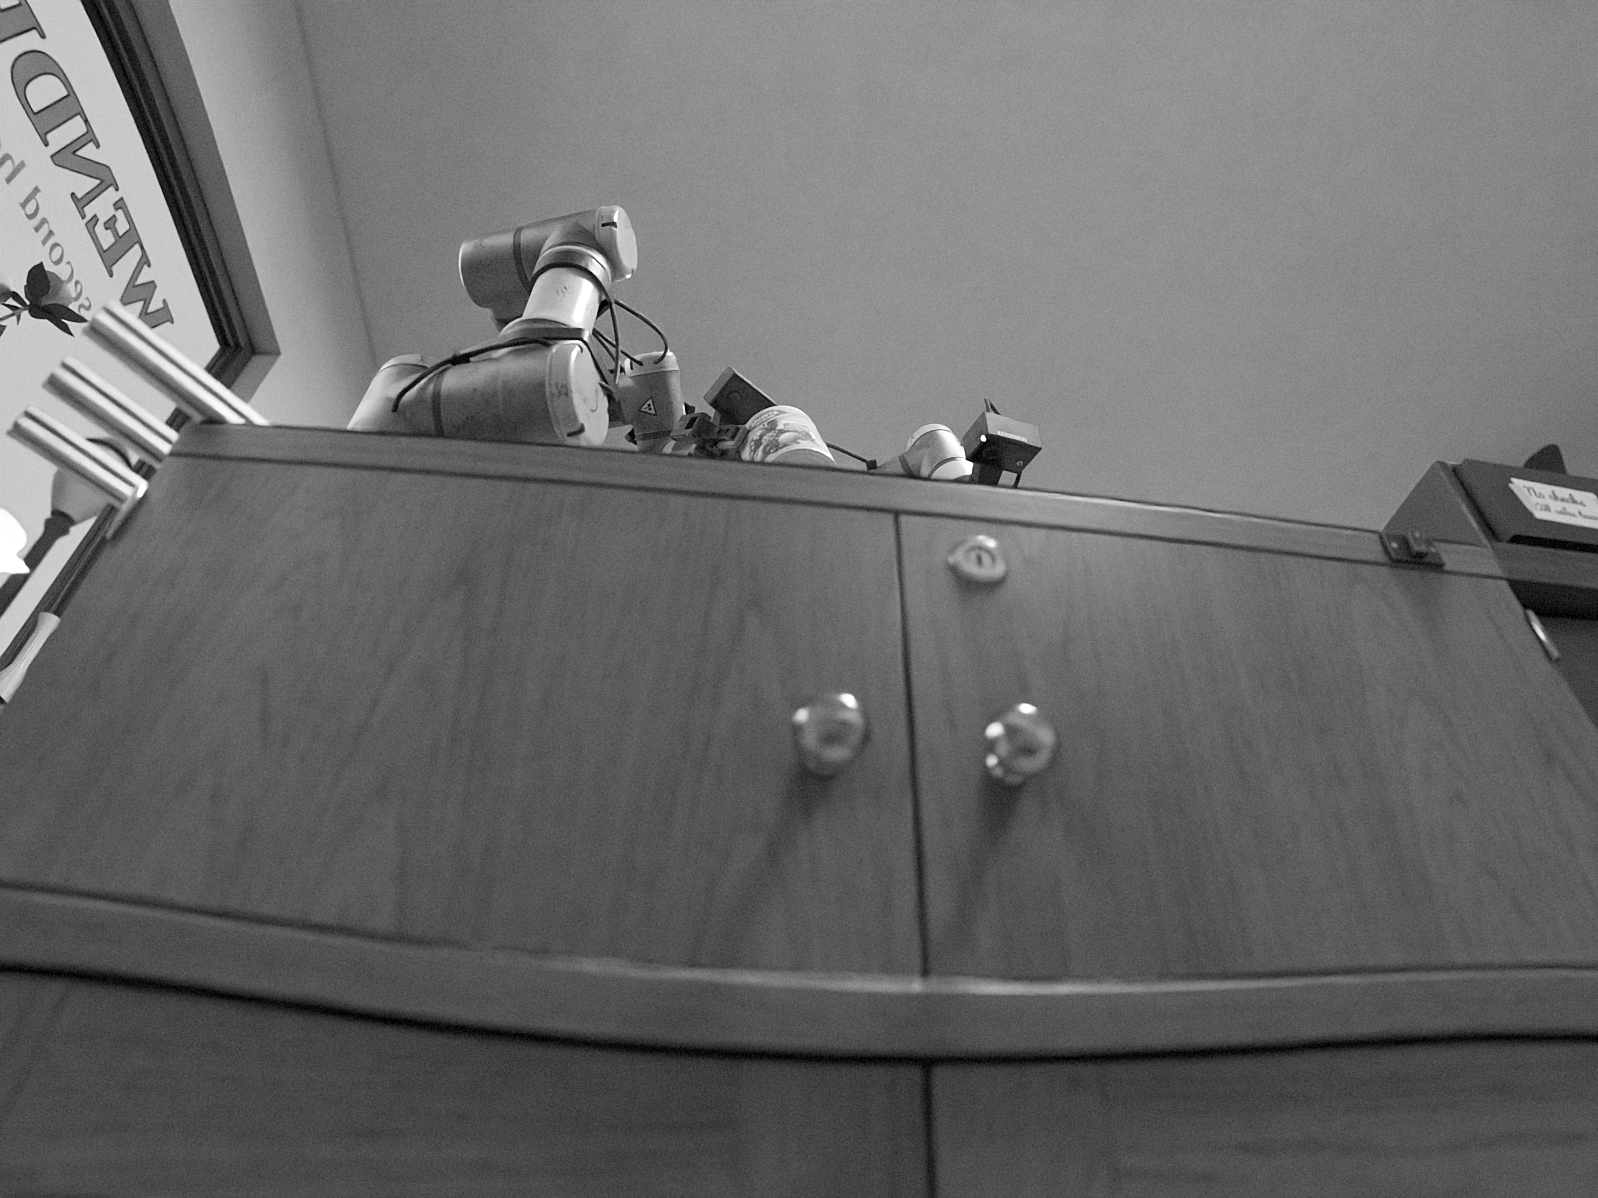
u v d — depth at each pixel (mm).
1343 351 2516
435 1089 304
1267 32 1854
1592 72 1877
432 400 700
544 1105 306
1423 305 2375
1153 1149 316
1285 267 2319
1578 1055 352
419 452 509
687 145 2128
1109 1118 323
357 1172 281
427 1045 314
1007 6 1853
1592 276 2269
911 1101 322
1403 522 699
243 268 1851
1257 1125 324
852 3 1862
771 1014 334
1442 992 361
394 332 2536
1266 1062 341
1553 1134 330
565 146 2124
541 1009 324
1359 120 1991
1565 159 2028
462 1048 315
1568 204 2115
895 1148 310
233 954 318
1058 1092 329
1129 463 2890
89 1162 271
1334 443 2789
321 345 2242
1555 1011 359
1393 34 1835
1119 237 2286
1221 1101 330
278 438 505
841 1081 325
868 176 2187
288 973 317
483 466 507
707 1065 324
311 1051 305
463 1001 322
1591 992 366
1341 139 2031
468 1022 318
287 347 2057
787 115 2069
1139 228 2262
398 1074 305
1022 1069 334
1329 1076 339
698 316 2511
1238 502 3007
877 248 2342
